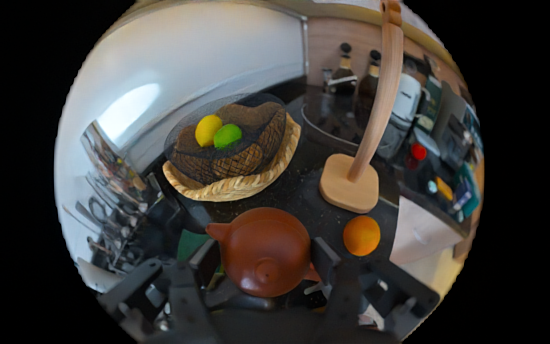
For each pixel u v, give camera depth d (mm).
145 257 174
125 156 156
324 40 482
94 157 79
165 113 254
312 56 613
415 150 249
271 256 76
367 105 522
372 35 277
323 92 597
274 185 278
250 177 176
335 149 327
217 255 86
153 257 178
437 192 167
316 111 479
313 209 232
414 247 280
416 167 243
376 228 156
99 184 131
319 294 134
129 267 140
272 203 251
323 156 315
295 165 306
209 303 131
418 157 243
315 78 726
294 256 78
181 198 280
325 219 216
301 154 328
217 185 162
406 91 286
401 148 302
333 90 576
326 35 447
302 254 80
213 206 259
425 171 225
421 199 187
